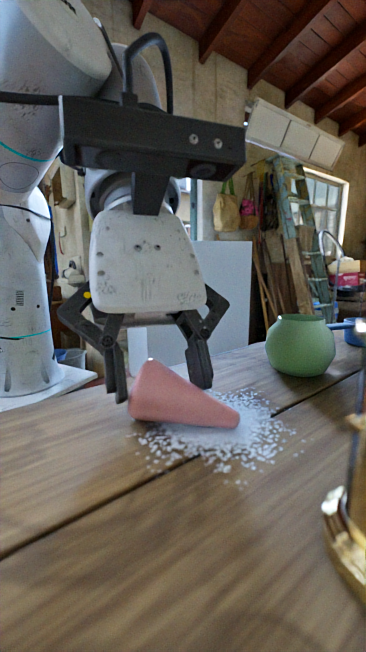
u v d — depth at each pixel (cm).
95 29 23.9
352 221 408.5
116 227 22.6
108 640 8.6
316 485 14.4
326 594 9.6
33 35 19.7
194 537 11.8
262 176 266.5
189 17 197.7
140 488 14.5
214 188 248.8
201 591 9.8
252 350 38.2
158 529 12.2
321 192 604.4
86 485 14.8
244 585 10.0
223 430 19.4
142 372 19.3
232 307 164.1
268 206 272.5
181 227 24.8
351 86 282.0
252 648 8.3
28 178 31.1
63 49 20.4
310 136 304.8
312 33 223.1
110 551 11.3
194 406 18.9
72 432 19.7
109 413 22.2
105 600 9.6
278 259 320.1
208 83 227.5
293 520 12.5
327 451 17.1
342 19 215.4
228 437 18.6
